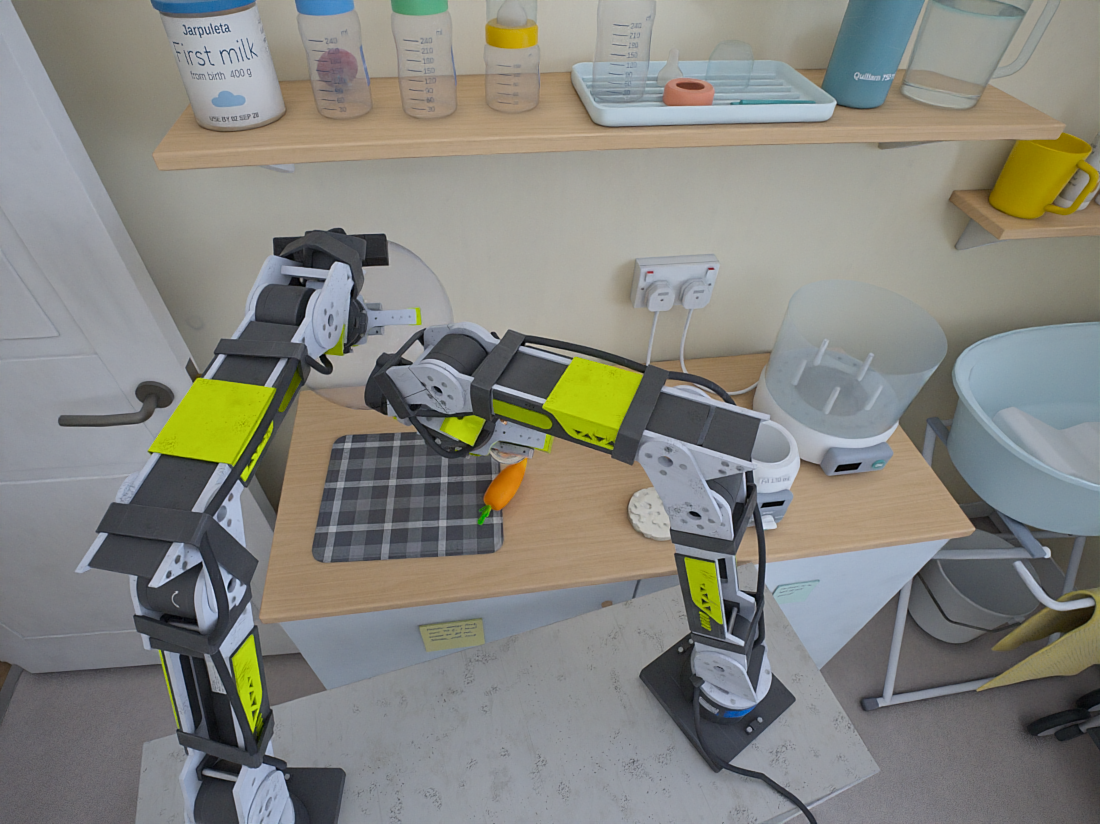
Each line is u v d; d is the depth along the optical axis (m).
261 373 0.488
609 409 0.476
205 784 0.536
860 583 1.068
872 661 1.652
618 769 0.696
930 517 0.962
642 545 0.917
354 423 1.080
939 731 1.525
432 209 0.932
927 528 0.947
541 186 0.930
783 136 0.696
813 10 0.797
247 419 0.454
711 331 1.206
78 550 1.178
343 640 0.936
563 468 1.018
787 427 1.007
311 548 0.901
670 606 0.839
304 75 0.770
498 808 0.666
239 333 0.515
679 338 1.208
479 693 0.753
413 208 0.927
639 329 1.175
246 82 0.626
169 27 0.584
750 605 0.642
